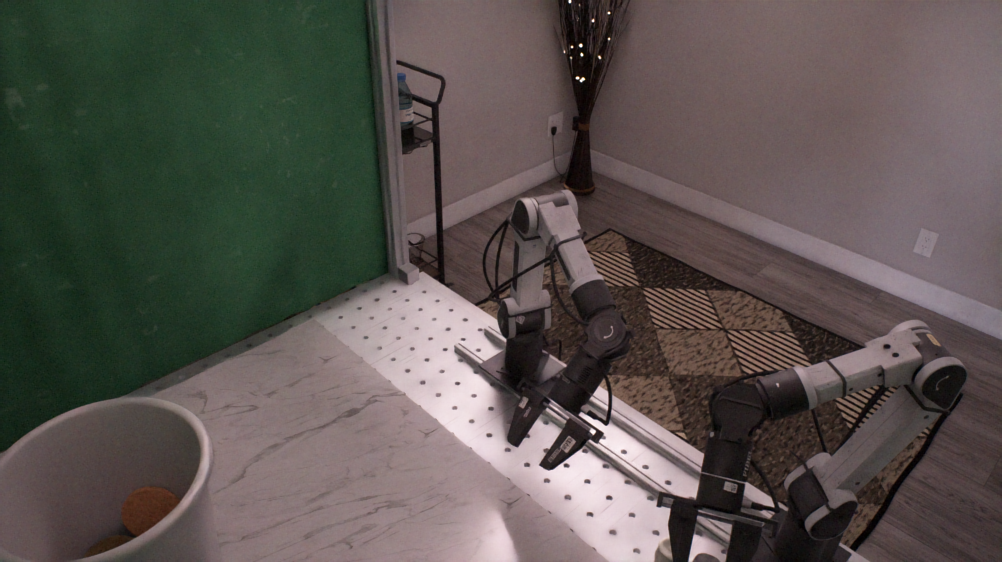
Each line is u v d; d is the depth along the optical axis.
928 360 0.916
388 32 1.519
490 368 1.534
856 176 3.117
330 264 1.732
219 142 1.414
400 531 1.230
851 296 3.180
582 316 1.151
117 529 1.172
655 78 3.638
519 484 1.317
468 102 3.391
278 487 1.303
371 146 1.667
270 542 1.209
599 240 3.527
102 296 1.376
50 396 1.389
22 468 1.011
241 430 1.415
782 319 3.026
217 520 1.243
